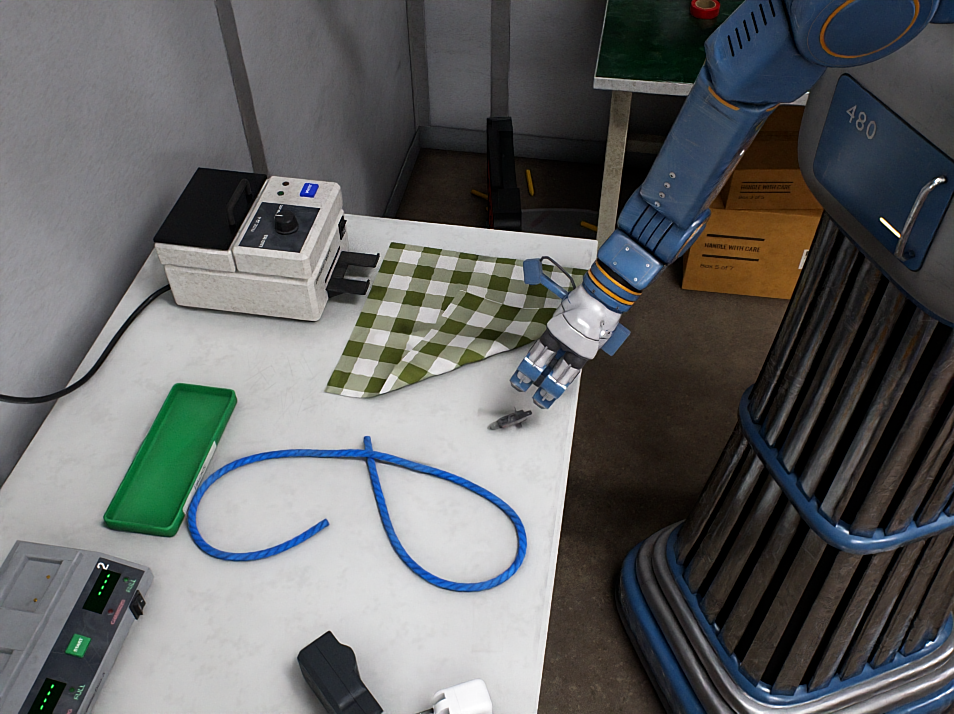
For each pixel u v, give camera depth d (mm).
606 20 1902
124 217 1236
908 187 904
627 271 936
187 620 898
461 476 1010
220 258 1109
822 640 1458
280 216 1107
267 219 1131
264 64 1646
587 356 954
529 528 965
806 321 1216
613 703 1751
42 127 1042
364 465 1021
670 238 906
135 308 1192
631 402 2251
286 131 1791
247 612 903
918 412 1076
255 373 1114
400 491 997
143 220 1287
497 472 1013
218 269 1123
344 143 2175
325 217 1141
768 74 708
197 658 872
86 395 1092
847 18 642
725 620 1586
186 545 954
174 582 925
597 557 1962
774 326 2424
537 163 2920
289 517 976
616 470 2114
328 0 1947
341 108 2121
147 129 1269
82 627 859
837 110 974
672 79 1747
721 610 1570
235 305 1165
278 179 1186
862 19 644
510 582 923
